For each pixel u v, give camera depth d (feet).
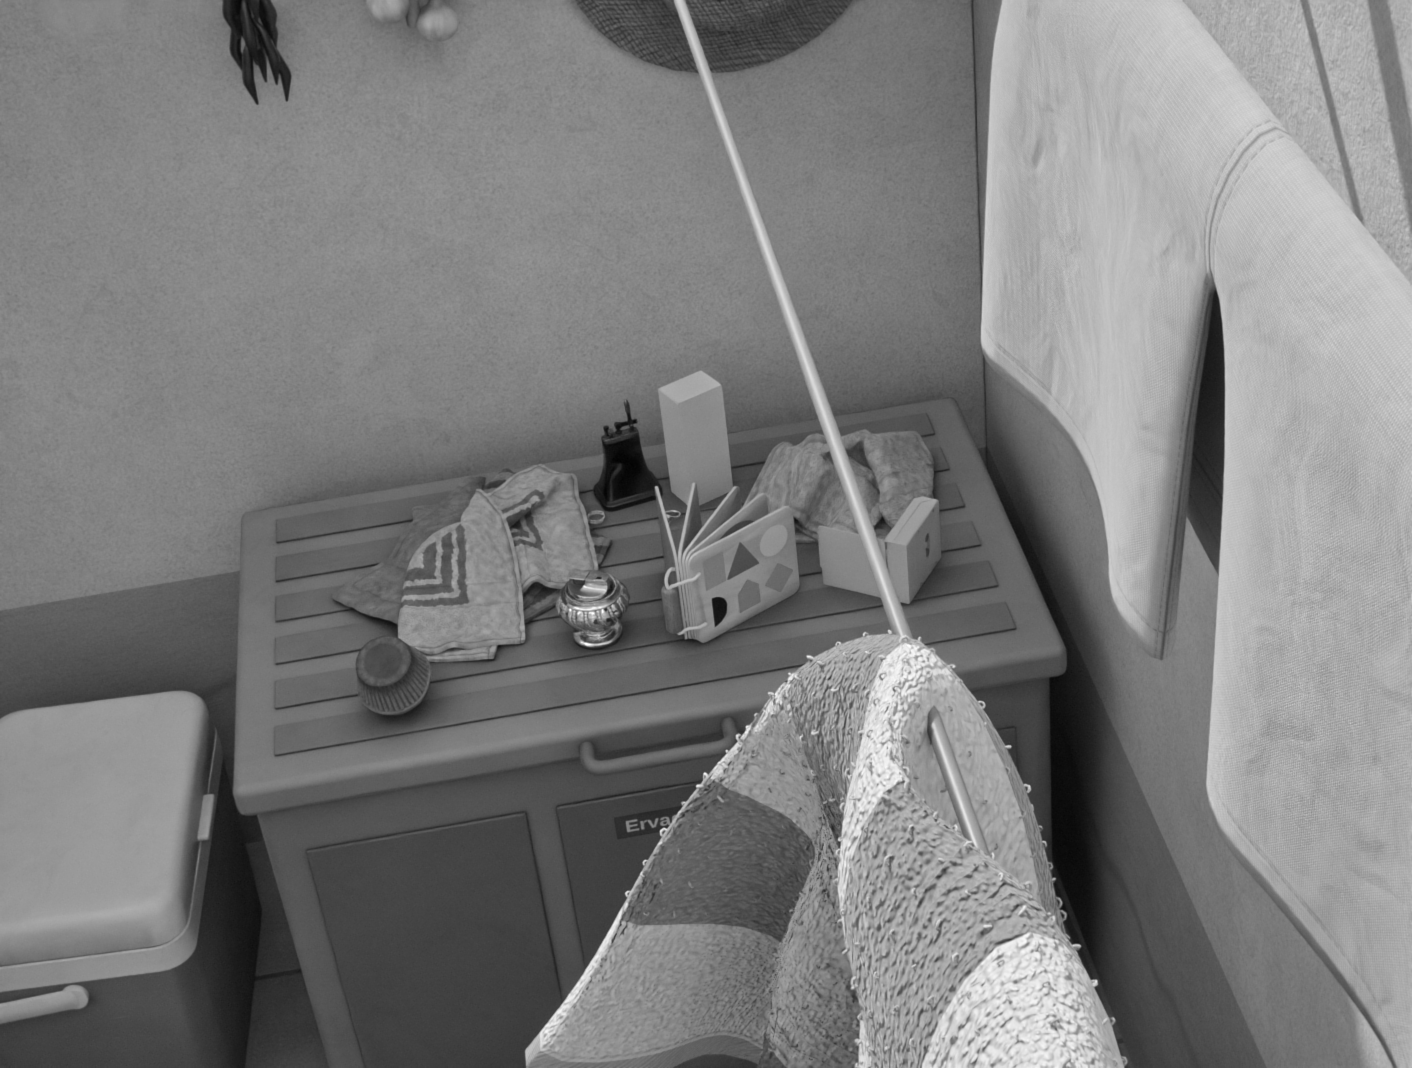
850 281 8.619
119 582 8.887
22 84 7.707
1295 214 2.375
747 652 7.606
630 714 7.424
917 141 8.330
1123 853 7.918
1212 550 3.095
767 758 2.125
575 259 8.392
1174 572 2.948
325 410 8.592
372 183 8.101
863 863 1.749
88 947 7.919
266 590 8.151
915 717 1.799
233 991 8.650
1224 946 6.779
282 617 7.998
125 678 9.148
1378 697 2.279
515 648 7.738
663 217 8.349
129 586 8.904
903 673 1.816
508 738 7.385
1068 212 3.222
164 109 7.831
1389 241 4.599
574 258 8.389
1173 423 2.804
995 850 1.883
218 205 8.060
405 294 8.368
